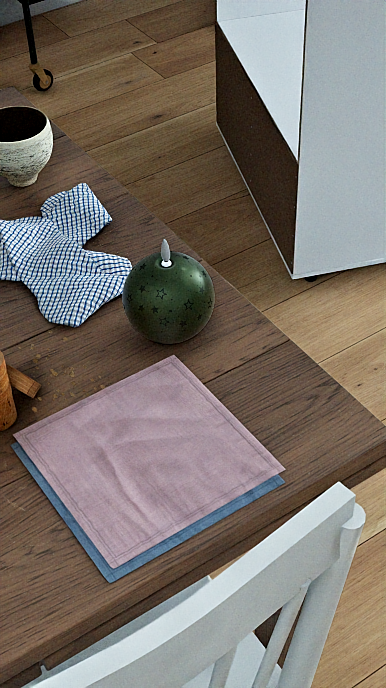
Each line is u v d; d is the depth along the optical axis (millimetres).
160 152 2696
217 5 2450
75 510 939
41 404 1041
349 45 1865
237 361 1078
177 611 707
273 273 2324
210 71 3000
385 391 2047
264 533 959
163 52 3092
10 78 3002
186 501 943
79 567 897
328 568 843
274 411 1025
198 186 2579
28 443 1000
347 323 2196
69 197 1270
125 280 1076
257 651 1144
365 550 1774
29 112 1311
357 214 2152
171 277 1038
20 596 878
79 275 1165
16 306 1152
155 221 1260
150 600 907
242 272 2329
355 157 2046
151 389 1049
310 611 910
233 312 1135
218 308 1140
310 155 2015
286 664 1021
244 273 2326
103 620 880
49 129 1278
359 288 2278
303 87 1903
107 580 885
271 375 1062
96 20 3257
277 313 2225
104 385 1058
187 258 1062
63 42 3155
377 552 1771
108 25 3230
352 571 1744
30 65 2863
